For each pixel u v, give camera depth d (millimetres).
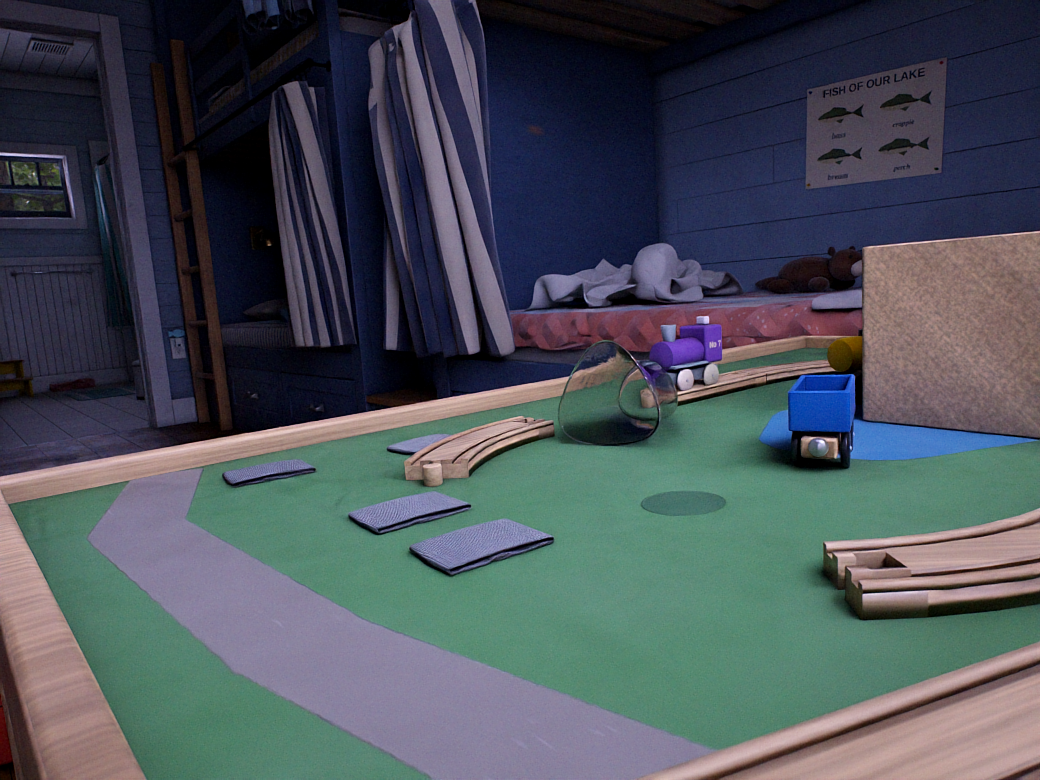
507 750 181
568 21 2290
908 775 145
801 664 211
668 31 2429
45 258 6416
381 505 388
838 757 151
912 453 434
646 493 391
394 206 1930
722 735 181
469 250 1811
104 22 3709
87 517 421
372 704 205
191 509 422
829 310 1278
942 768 146
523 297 2366
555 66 2386
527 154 2336
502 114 2263
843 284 1983
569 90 2431
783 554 294
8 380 5977
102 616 280
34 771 181
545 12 2229
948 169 1995
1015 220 1892
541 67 2349
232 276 4165
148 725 203
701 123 2575
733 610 248
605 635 237
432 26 1727
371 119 1991
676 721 188
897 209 2111
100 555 352
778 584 266
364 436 610
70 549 364
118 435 3833
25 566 295
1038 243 430
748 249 2503
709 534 322
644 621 244
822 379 460
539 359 1916
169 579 313
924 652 213
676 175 2689
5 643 231
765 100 2377
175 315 4033
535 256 2386
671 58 2570
